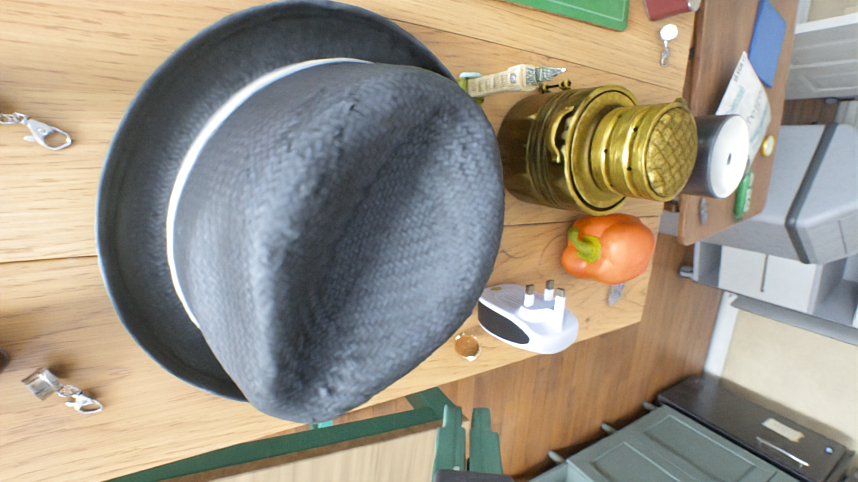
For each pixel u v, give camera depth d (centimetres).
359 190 16.1
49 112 18.1
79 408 21.4
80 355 21.1
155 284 22.1
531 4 30.3
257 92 19.7
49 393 19.5
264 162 14.0
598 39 35.7
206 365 24.3
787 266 156.3
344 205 15.7
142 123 19.5
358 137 14.7
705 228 72.2
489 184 18.6
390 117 15.4
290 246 14.1
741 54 64.5
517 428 164.4
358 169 15.4
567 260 38.2
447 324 18.8
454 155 18.5
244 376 16.2
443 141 18.3
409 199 18.7
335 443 39.6
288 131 14.3
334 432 41.6
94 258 20.5
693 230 69.9
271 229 13.7
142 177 20.5
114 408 22.6
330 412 17.7
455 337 35.5
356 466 40.0
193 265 17.2
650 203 46.6
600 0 33.9
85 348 21.1
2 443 20.1
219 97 21.5
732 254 174.6
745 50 64.9
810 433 190.4
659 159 23.0
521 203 35.6
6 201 18.0
